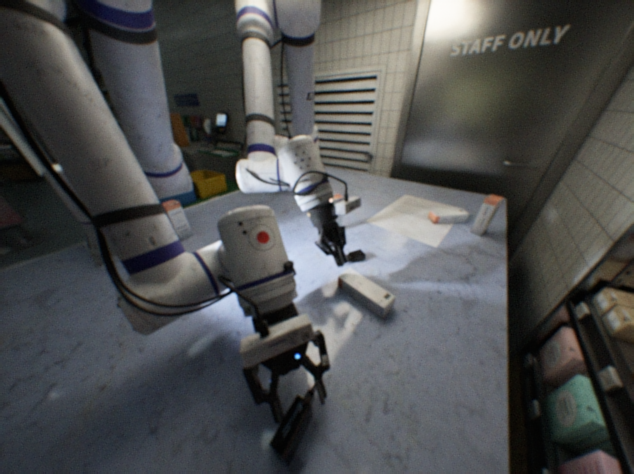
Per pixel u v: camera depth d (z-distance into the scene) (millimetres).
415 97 1327
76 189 293
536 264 1017
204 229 874
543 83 1008
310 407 312
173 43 2447
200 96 2593
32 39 255
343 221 914
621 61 854
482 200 1084
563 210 955
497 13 996
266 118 615
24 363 425
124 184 307
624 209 615
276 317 312
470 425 332
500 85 1092
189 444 319
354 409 352
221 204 1094
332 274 631
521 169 1187
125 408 358
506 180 1247
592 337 585
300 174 490
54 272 659
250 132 611
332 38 1440
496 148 1209
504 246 738
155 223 333
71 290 593
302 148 483
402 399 362
